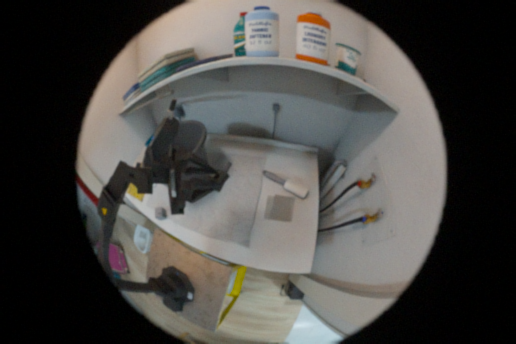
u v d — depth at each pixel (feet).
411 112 0.347
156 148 0.411
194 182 0.629
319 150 2.761
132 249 2.829
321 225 2.619
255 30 0.550
